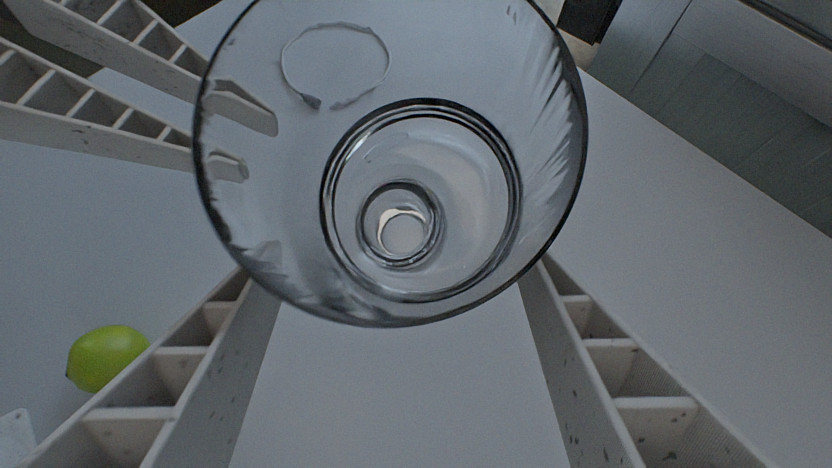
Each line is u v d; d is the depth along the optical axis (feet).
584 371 0.235
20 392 1.522
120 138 0.467
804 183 2.200
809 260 1.813
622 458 0.193
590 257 1.790
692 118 2.386
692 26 2.053
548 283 0.302
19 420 1.470
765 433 1.539
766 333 1.683
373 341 1.628
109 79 2.088
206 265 1.728
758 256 1.814
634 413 0.213
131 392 0.235
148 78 0.541
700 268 1.784
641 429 0.221
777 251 1.825
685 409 0.212
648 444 0.229
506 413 1.540
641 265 1.782
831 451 1.521
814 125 1.986
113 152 0.500
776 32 1.835
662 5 2.082
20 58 0.462
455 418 1.529
